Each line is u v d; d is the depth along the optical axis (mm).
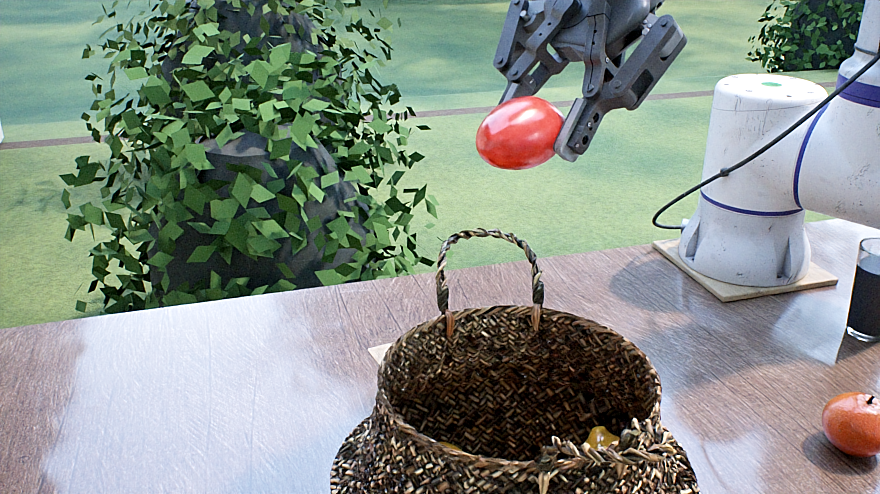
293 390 1013
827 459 898
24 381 1027
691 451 910
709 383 1030
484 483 549
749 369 1059
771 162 1167
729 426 951
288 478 868
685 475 661
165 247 2285
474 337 743
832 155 1108
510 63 586
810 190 1143
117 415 965
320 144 2589
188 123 2447
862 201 1096
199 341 1116
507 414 810
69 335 1128
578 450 489
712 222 1265
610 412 770
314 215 2434
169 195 2323
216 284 2267
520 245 750
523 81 573
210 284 2245
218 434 934
